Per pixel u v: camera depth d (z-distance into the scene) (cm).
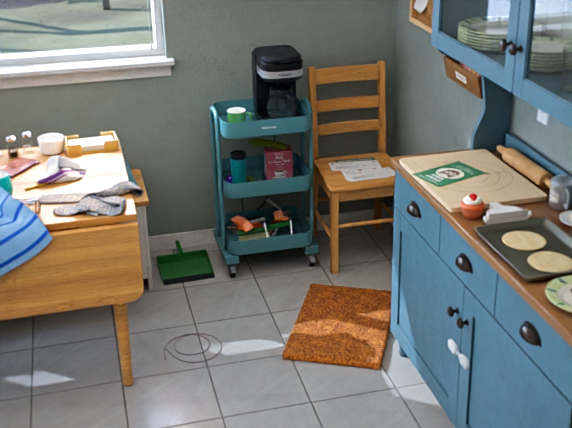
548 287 239.0
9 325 392.1
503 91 328.7
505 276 252.0
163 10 409.9
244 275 429.6
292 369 357.6
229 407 335.9
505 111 332.1
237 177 417.4
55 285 315.0
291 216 457.1
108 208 316.8
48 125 417.2
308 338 372.8
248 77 432.2
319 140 454.4
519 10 252.9
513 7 255.6
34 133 417.0
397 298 349.8
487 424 282.3
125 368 345.4
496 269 257.1
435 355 319.2
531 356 246.0
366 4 433.0
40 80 407.2
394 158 332.7
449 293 299.6
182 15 412.9
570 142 297.4
